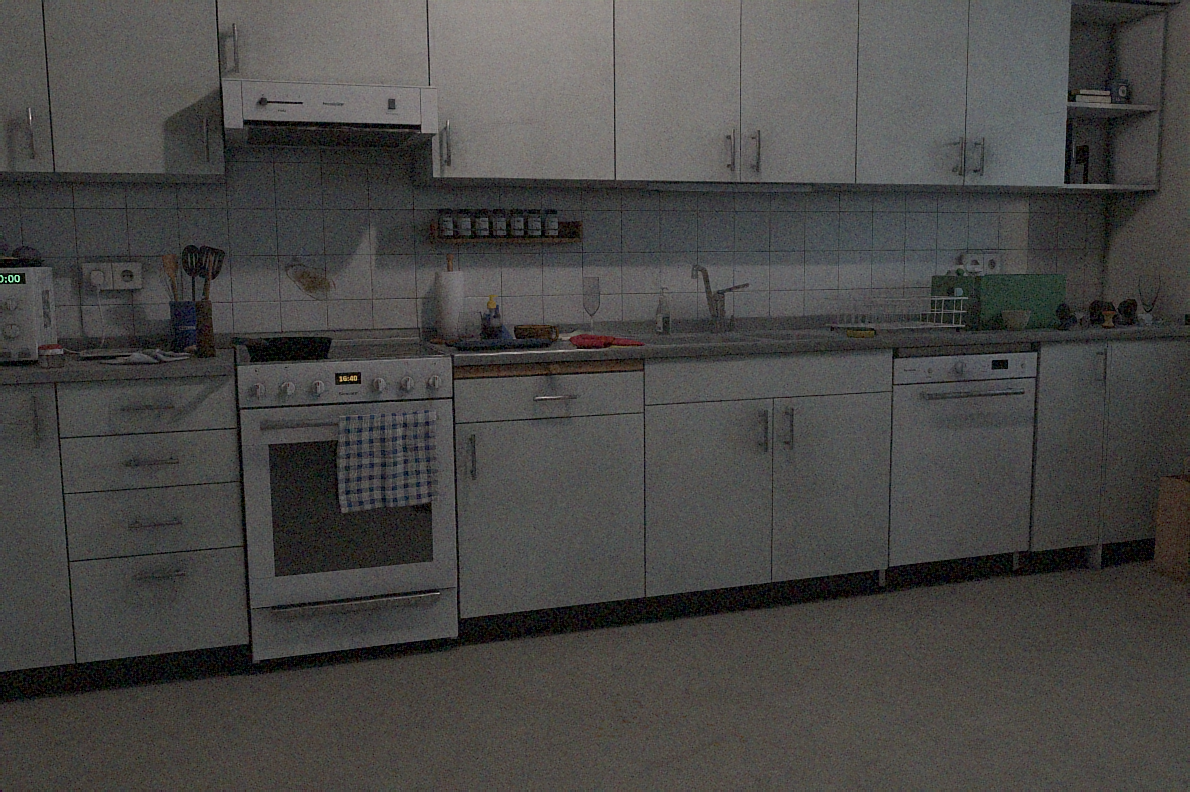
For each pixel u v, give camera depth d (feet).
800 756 8.256
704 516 11.281
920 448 12.077
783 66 11.874
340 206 11.625
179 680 9.925
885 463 11.921
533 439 10.585
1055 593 12.199
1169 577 12.754
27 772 8.134
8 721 9.060
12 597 9.248
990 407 12.319
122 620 9.556
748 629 11.129
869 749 8.359
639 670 10.043
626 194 12.644
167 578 9.637
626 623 11.360
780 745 8.448
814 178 12.153
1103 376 12.590
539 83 11.028
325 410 9.864
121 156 9.869
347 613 10.176
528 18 10.916
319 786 7.867
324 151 11.507
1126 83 14.074
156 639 9.667
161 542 9.586
